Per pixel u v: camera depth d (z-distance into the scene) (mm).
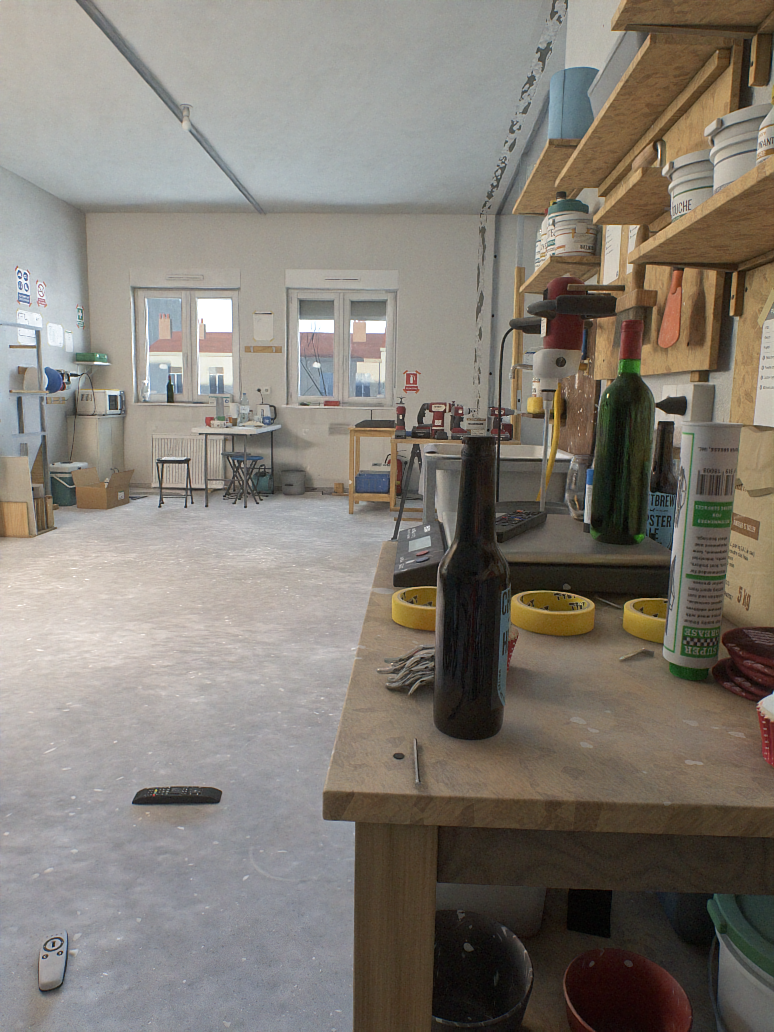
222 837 1655
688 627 627
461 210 6956
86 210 7178
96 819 1712
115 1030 1138
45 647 2859
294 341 7471
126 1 3295
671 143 1402
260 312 7357
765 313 1048
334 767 479
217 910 1417
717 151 884
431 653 615
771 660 587
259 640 2998
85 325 7350
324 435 7537
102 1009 1177
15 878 1493
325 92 4286
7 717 2237
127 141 5176
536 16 3371
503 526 976
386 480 6248
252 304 7348
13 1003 1182
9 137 5108
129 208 7083
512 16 3377
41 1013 1165
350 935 1359
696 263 1120
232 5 3324
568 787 459
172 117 4711
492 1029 589
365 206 6879
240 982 1241
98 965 1269
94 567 4182
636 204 1322
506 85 4138
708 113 1220
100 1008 1179
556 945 782
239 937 1347
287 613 3378
